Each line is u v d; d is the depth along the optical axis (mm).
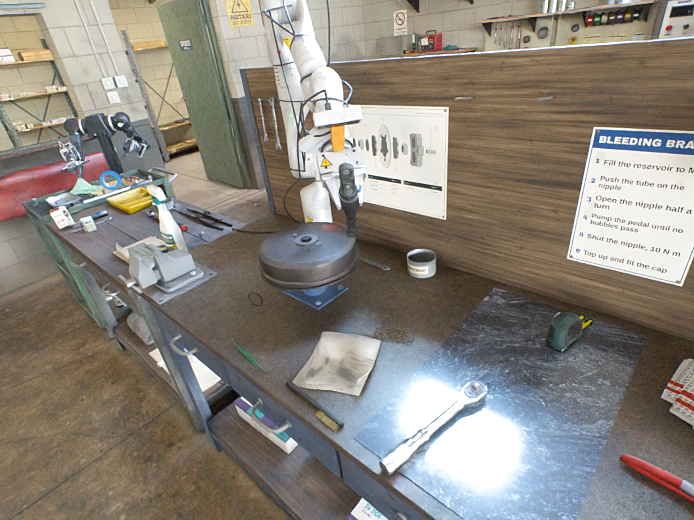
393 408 757
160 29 6392
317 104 865
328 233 1080
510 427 696
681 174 711
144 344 2208
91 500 1624
